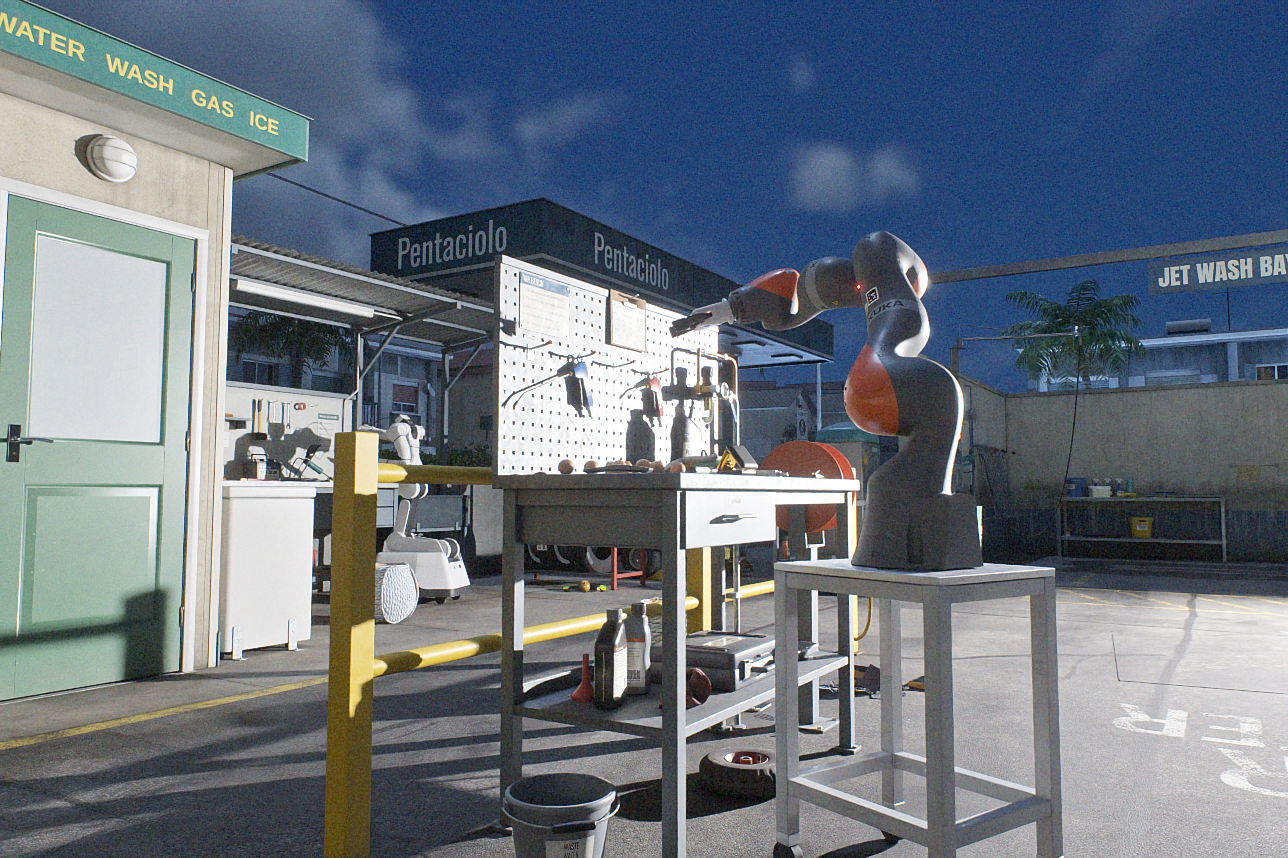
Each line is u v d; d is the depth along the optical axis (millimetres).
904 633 5407
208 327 4371
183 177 4291
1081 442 12654
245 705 3544
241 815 2326
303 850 2098
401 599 5760
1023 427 13061
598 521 2165
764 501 2400
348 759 1981
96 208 3922
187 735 3103
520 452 2355
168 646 4137
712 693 2377
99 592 3895
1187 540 11354
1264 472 11532
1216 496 11772
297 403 7462
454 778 2638
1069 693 3779
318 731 3158
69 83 3576
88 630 3848
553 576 9101
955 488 9562
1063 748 2959
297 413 7459
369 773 2028
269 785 2565
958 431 1925
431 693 3762
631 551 8903
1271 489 11483
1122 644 5007
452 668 4302
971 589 1728
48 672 3712
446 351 8859
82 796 2470
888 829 1742
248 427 7077
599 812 1850
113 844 2138
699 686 2282
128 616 3999
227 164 4453
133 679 4014
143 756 2847
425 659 2197
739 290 2531
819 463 3231
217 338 4409
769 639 2633
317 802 2424
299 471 7455
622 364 2726
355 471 2025
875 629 5566
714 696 2342
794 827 1969
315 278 6618
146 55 3699
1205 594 7552
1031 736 3105
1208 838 2185
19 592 3634
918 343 2060
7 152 3665
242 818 2304
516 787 1954
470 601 6971
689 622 3378
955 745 2993
